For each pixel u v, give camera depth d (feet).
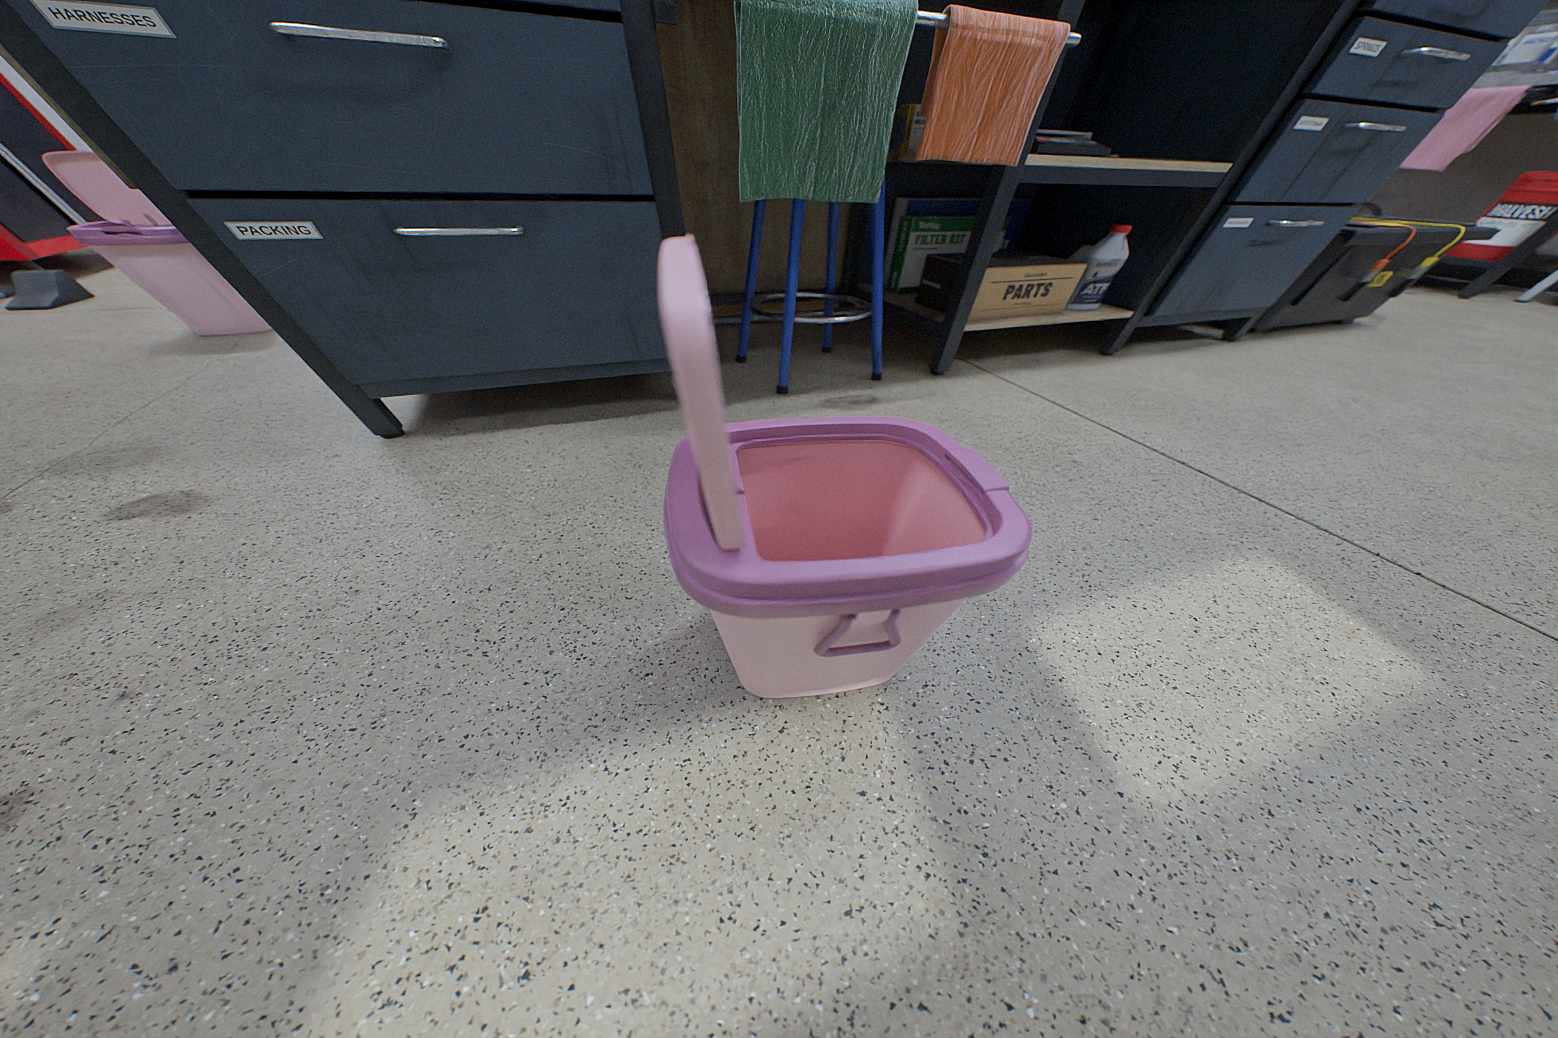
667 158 2.139
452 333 2.364
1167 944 1.052
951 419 3.200
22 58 1.434
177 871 1.108
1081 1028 0.945
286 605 1.754
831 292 3.712
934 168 3.996
